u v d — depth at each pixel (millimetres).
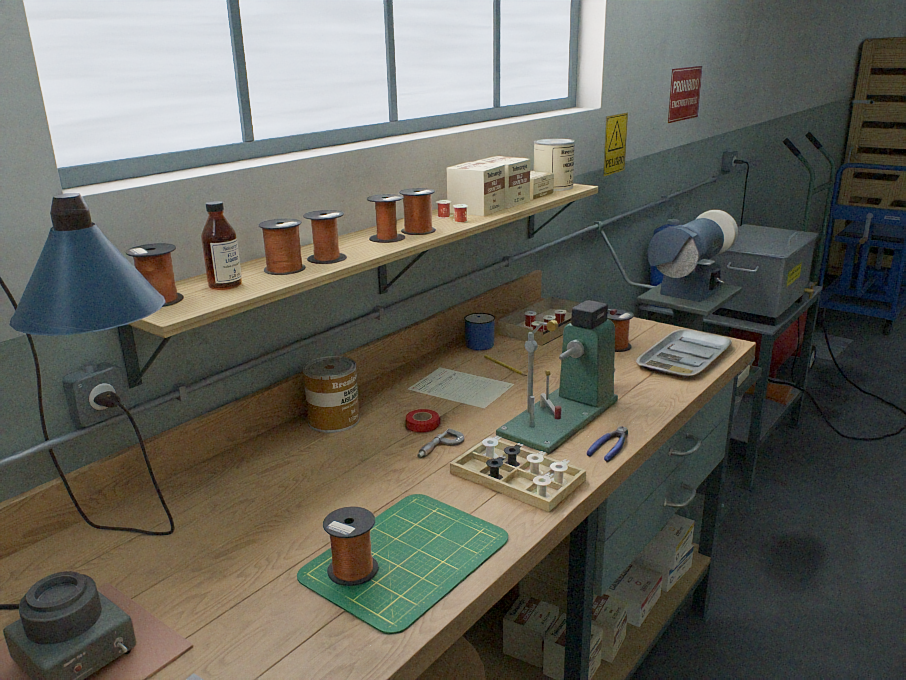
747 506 2888
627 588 2028
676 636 2274
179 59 1440
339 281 1745
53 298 850
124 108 1378
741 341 2046
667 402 1718
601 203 2663
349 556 1150
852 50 4939
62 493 1304
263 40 1576
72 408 1291
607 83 2520
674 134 3026
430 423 1613
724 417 2036
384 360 1895
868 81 5058
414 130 1971
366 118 1850
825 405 3649
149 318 1218
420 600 1125
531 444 1536
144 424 1425
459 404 1736
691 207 3326
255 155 1604
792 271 2802
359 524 1152
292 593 1152
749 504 2900
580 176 2508
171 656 1031
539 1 2306
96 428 1326
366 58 1809
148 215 1343
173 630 1077
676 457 1786
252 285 1371
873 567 2542
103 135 1358
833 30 4494
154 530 1311
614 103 2586
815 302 3235
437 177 1940
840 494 2947
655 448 1599
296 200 1597
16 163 1156
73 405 1285
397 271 1895
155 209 1351
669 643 2249
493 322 2024
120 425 1386
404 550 1237
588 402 1675
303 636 1068
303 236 1633
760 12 3488
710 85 3208
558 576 1634
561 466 1404
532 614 1896
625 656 1905
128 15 1348
